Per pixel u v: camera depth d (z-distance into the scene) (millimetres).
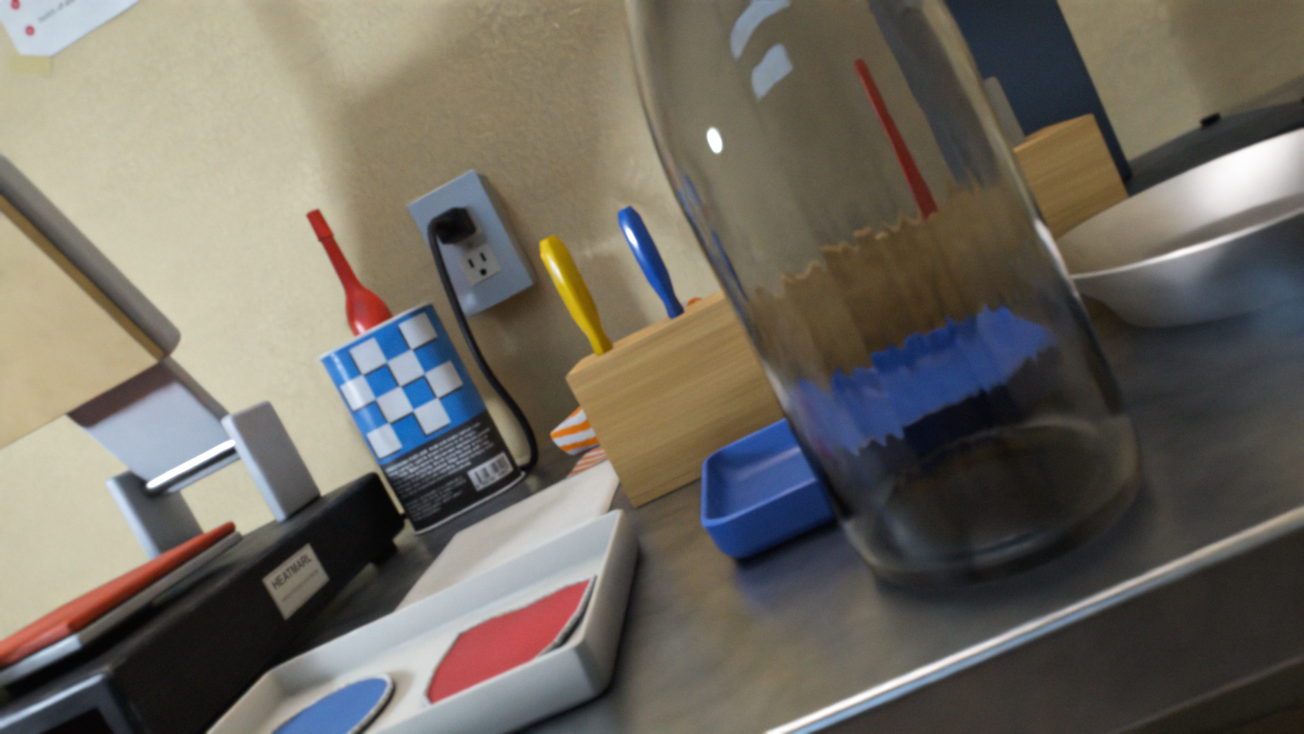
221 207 833
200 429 643
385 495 690
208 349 856
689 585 316
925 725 198
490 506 658
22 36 824
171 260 846
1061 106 574
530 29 783
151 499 670
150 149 830
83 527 899
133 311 556
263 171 824
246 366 856
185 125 824
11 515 904
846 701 202
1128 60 743
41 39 823
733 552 308
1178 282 300
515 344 829
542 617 345
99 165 837
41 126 836
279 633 497
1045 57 570
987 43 572
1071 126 405
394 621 405
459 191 767
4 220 497
